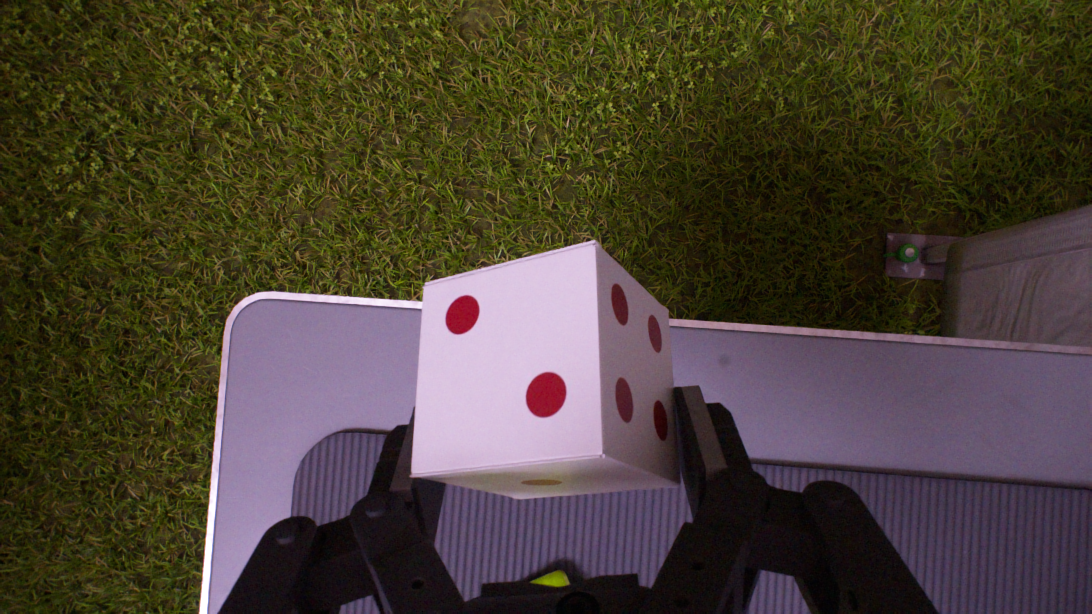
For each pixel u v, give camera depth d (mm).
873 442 313
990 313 803
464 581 317
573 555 315
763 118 1010
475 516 318
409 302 328
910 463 312
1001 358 312
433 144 1064
